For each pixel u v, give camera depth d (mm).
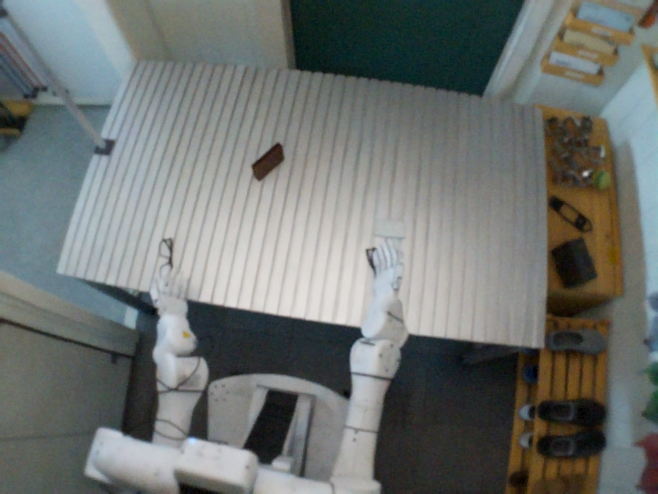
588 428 1606
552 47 1646
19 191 2271
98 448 752
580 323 1744
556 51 1598
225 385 1619
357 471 1004
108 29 1479
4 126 2399
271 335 2053
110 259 1352
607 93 1834
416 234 1383
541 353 1707
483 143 1485
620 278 1669
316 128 1494
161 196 1417
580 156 1814
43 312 1284
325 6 1738
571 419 1542
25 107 2394
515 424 1834
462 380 1993
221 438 1558
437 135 1491
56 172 2306
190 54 1998
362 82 1554
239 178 1446
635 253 1614
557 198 1764
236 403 1600
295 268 1347
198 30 1840
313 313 1307
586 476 1528
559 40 1549
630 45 1529
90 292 2100
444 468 1869
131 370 1988
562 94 1915
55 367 1358
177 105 1523
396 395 1973
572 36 1539
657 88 1349
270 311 1307
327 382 1990
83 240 1369
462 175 1446
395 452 1894
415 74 2071
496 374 2000
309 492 729
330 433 1571
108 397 1760
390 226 1380
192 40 1904
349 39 1908
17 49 1960
